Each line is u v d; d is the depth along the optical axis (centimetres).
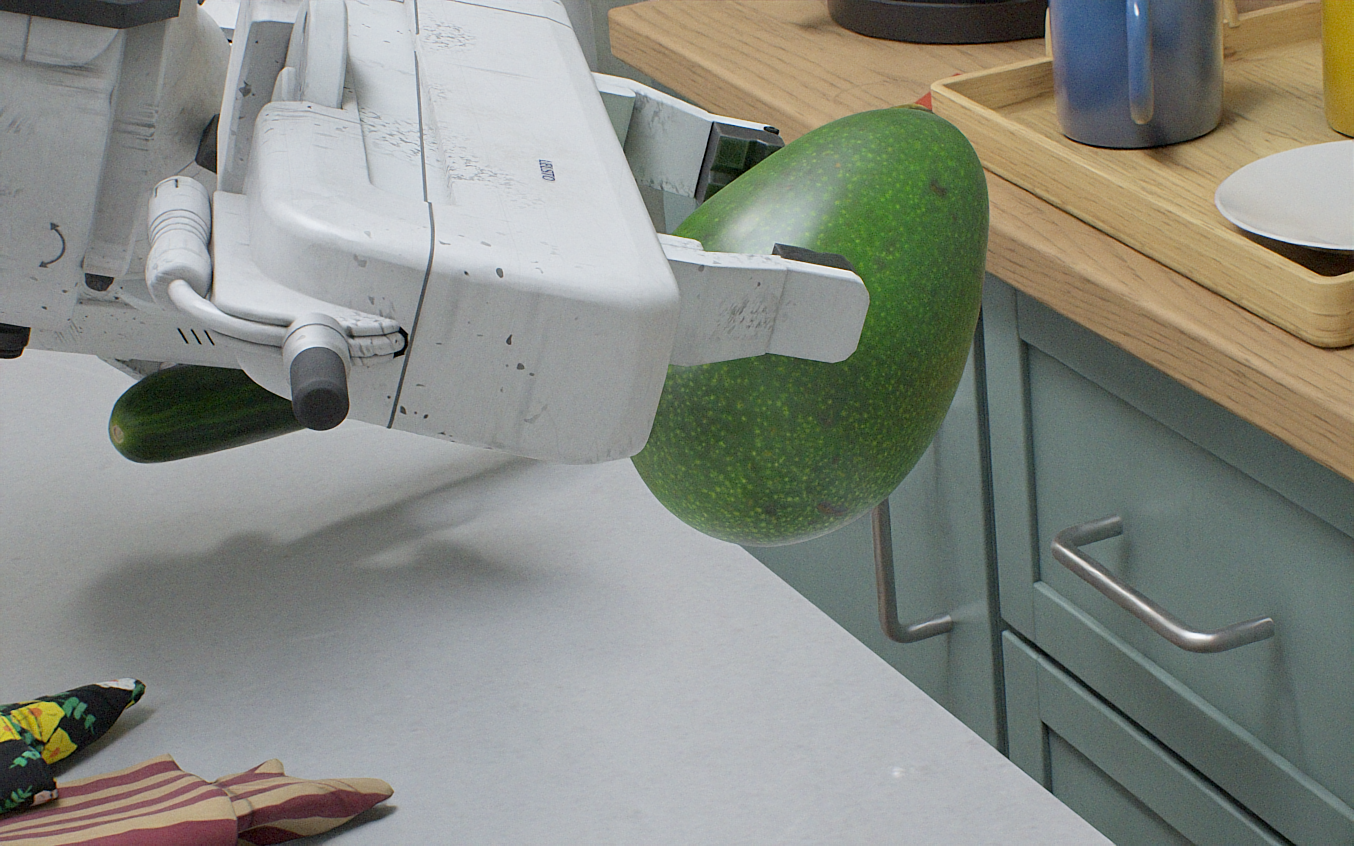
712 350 57.2
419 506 121.9
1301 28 151.9
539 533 118.4
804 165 61.8
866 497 61.7
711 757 100.7
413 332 51.8
